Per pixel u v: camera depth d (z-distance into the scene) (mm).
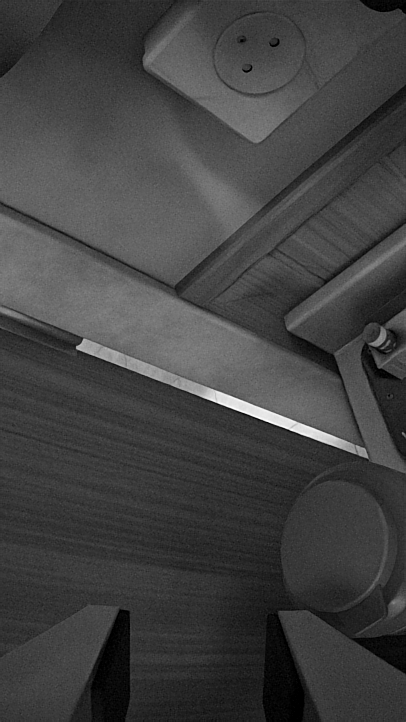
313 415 619
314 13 278
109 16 295
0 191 370
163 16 297
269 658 101
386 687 73
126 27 302
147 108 344
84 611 104
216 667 374
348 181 394
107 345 482
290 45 290
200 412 547
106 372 491
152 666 342
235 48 287
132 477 436
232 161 383
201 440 522
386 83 352
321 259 454
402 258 434
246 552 469
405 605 259
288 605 462
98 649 86
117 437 452
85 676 76
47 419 414
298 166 394
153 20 301
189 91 305
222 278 448
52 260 404
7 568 321
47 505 368
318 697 71
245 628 415
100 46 308
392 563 264
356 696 71
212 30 279
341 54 299
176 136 362
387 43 329
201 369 527
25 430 394
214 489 492
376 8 252
